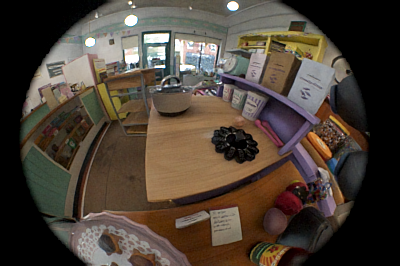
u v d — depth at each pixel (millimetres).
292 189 166
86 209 438
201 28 1993
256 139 312
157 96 293
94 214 61
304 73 116
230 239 116
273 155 260
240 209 176
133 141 1260
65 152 509
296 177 230
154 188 172
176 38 2300
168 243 61
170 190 174
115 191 715
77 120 722
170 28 1813
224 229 136
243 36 1443
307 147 298
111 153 1054
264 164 233
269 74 234
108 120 1567
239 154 238
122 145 1182
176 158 234
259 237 110
